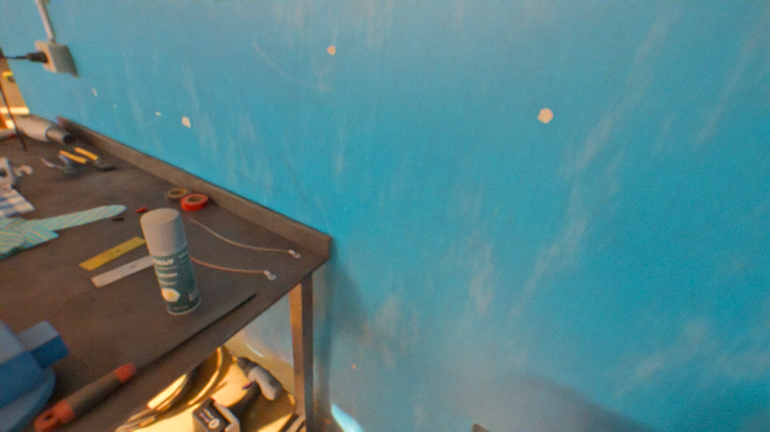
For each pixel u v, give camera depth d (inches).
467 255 22.78
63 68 39.87
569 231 18.77
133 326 20.72
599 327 20.05
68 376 17.60
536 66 16.50
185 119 33.29
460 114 19.31
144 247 27.41
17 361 15.15
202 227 30.81
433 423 32.09
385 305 28.99
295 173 28.26
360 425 39.45
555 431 24.87
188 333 20.28
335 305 32.69
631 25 14.19
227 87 28.38
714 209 15.17
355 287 30.09
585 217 18.06
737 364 17.12
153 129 37.12
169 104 33.68
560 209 18.55
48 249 25.92
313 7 21.40
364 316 31.06
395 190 23.71
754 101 13.24
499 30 16.70
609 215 17.43
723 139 14.12
